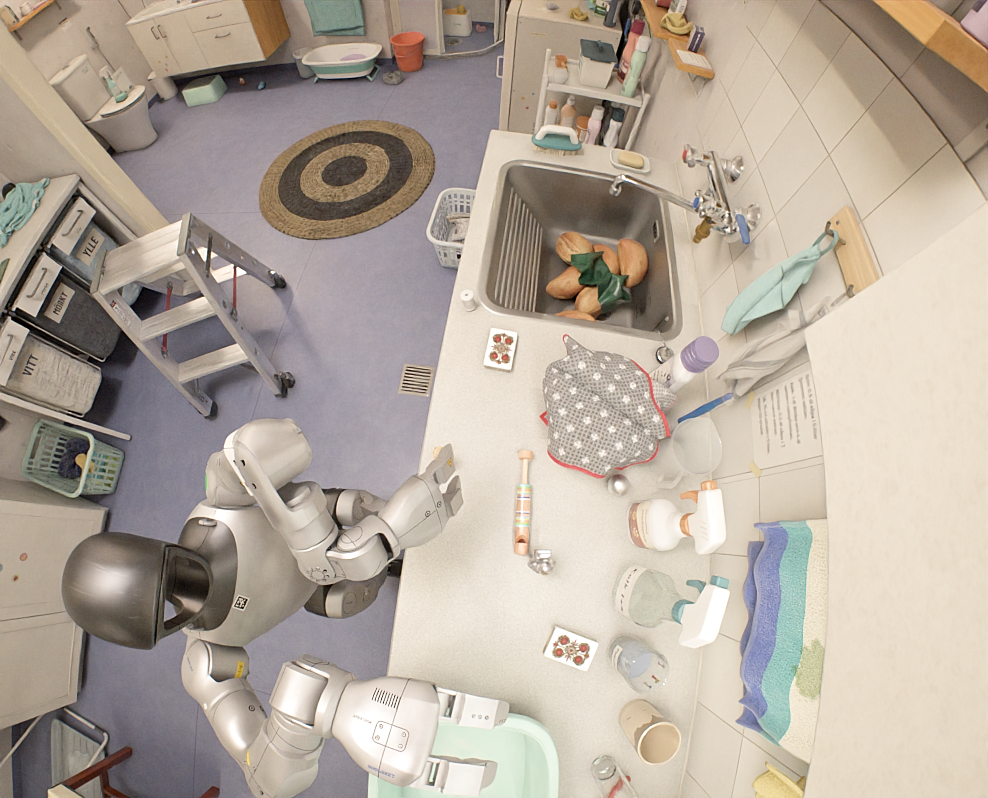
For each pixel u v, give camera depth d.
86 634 1.203
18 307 0.879
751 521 0.562
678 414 0.753
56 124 0.753
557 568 0.649
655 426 0.603
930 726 0.062
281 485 0.353
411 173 2.122
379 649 1.335
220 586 0.400
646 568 0.581
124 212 1.222
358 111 2.358
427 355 1.745
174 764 1.064
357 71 2.397
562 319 0.807
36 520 0.979
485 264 0.844
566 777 0.522
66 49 1.493
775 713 0.332
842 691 0.098
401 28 2.397
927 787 0.053
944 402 0.086
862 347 0.124
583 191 1.025
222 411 1.609
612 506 0.689
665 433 0.609
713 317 0.778
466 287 0.825
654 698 0.574
